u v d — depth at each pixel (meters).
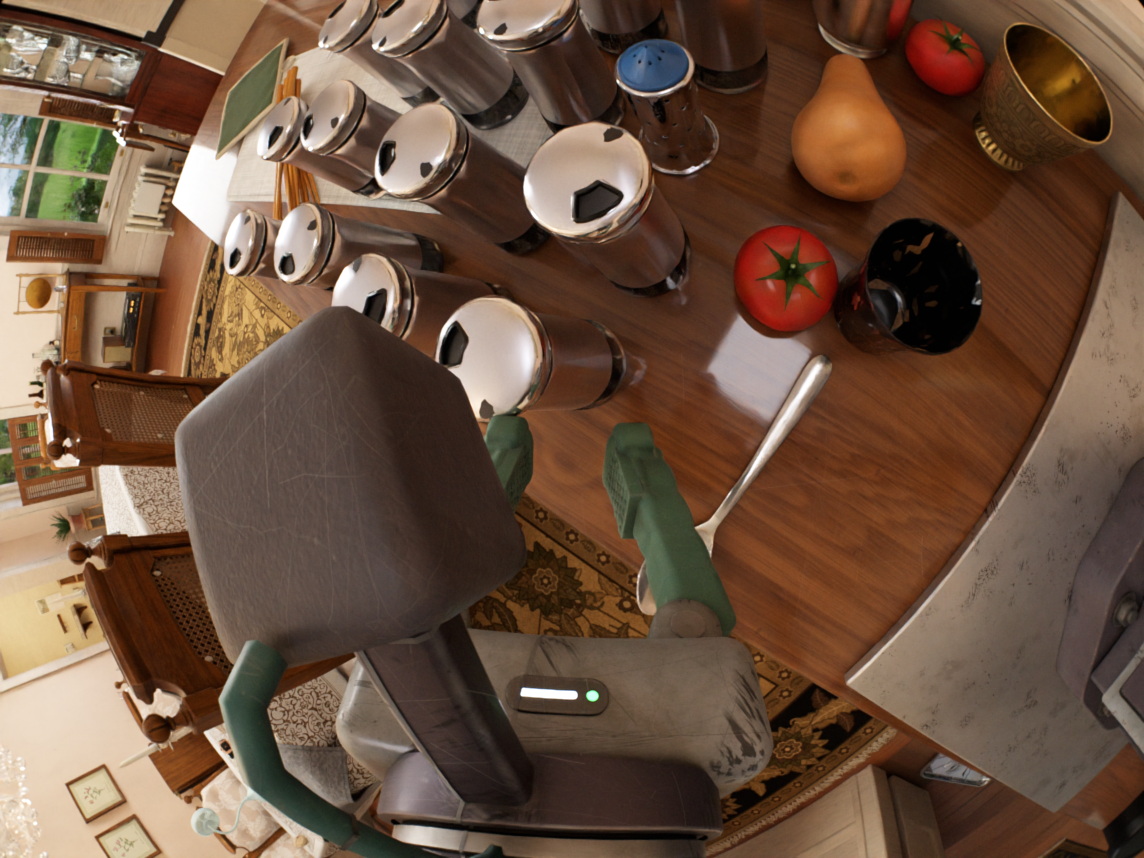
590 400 0.251
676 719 0.068
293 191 0.350
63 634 2.128
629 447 0.166
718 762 0.061
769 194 0.225
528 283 0.291
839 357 0.225
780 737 1.000
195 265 1.909
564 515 0.303
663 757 0.062
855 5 0.131
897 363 0.211
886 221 0.199
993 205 0.164
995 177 0.159
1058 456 0.158
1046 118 0.084
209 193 0.471
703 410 0.260
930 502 0.210
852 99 0.144
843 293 0.199
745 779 0.061
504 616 1.282
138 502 0.870
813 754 0.964
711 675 0.076
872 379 0.218
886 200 0.197
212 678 0.396
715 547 0.267
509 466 0.157
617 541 0.291
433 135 0.164
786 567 0.251
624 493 0.150
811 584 0.246
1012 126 0.113
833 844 0.750
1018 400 0.178
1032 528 0.169
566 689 0.073
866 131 0.145
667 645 0.083
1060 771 0.136
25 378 1.419
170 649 0.380
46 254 1.203
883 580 0.226
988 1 0.092
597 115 0.229
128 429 0.640
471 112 0.256
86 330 1.833
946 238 0.133
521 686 0.073
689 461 0.267
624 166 0.140
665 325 0.261
